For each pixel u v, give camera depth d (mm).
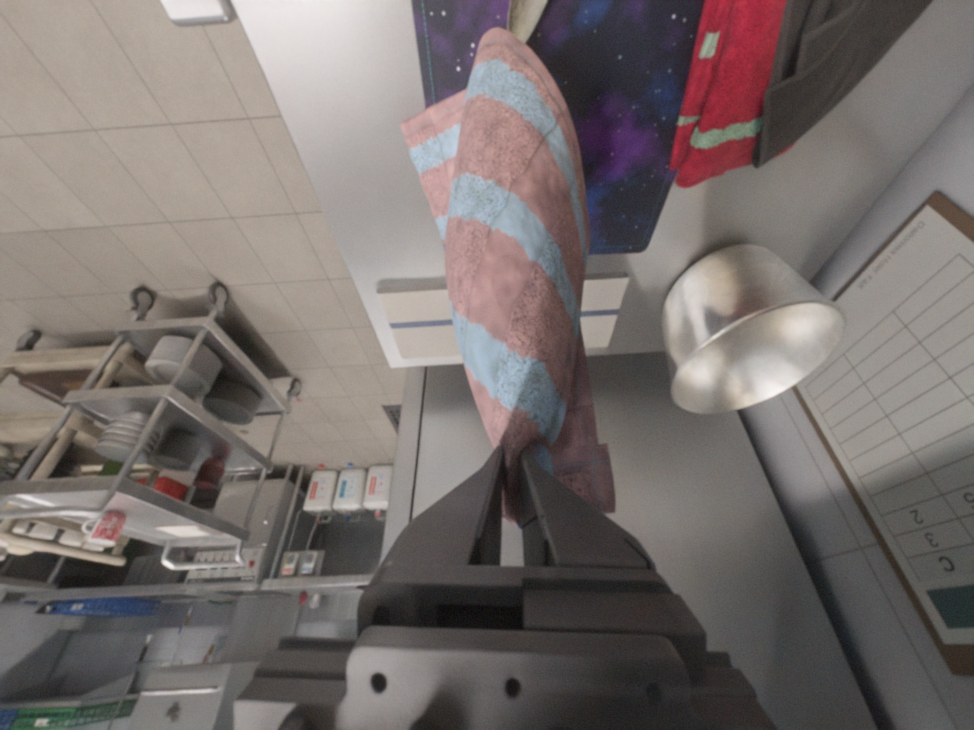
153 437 1369
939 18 245
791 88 223
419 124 277
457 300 171
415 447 543
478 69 196
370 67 255
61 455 1405
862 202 349
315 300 1690
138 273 1537
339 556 3395
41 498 1205
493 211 161
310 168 307
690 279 372
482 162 172
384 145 295
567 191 186
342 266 1545
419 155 294
